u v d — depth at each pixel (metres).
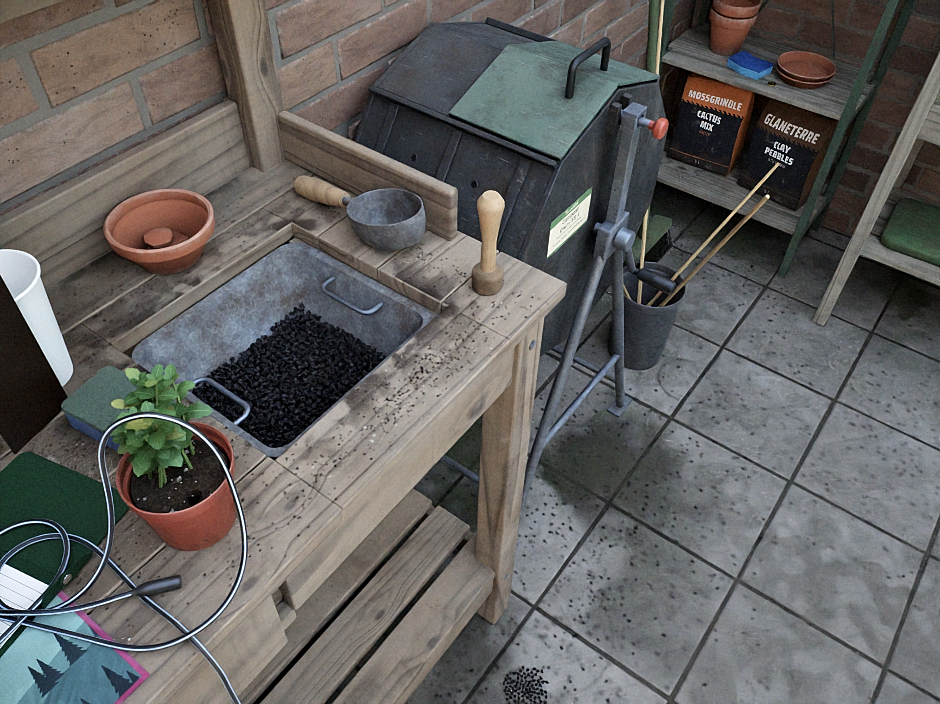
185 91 1.002
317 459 0.765
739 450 1.874
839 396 2.001
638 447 1.876
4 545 0.691
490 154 1.144
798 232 2.196
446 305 0.919
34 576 0.671
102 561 0.647
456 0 1.376
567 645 1.540
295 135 1.065
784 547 1.698
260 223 1.018
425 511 1.506
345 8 1.165
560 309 1.361
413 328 0.946
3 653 0.627
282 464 0.760
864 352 2.108
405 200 0.990
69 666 0.622
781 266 2.293
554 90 1.146
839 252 2.398
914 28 2.010
